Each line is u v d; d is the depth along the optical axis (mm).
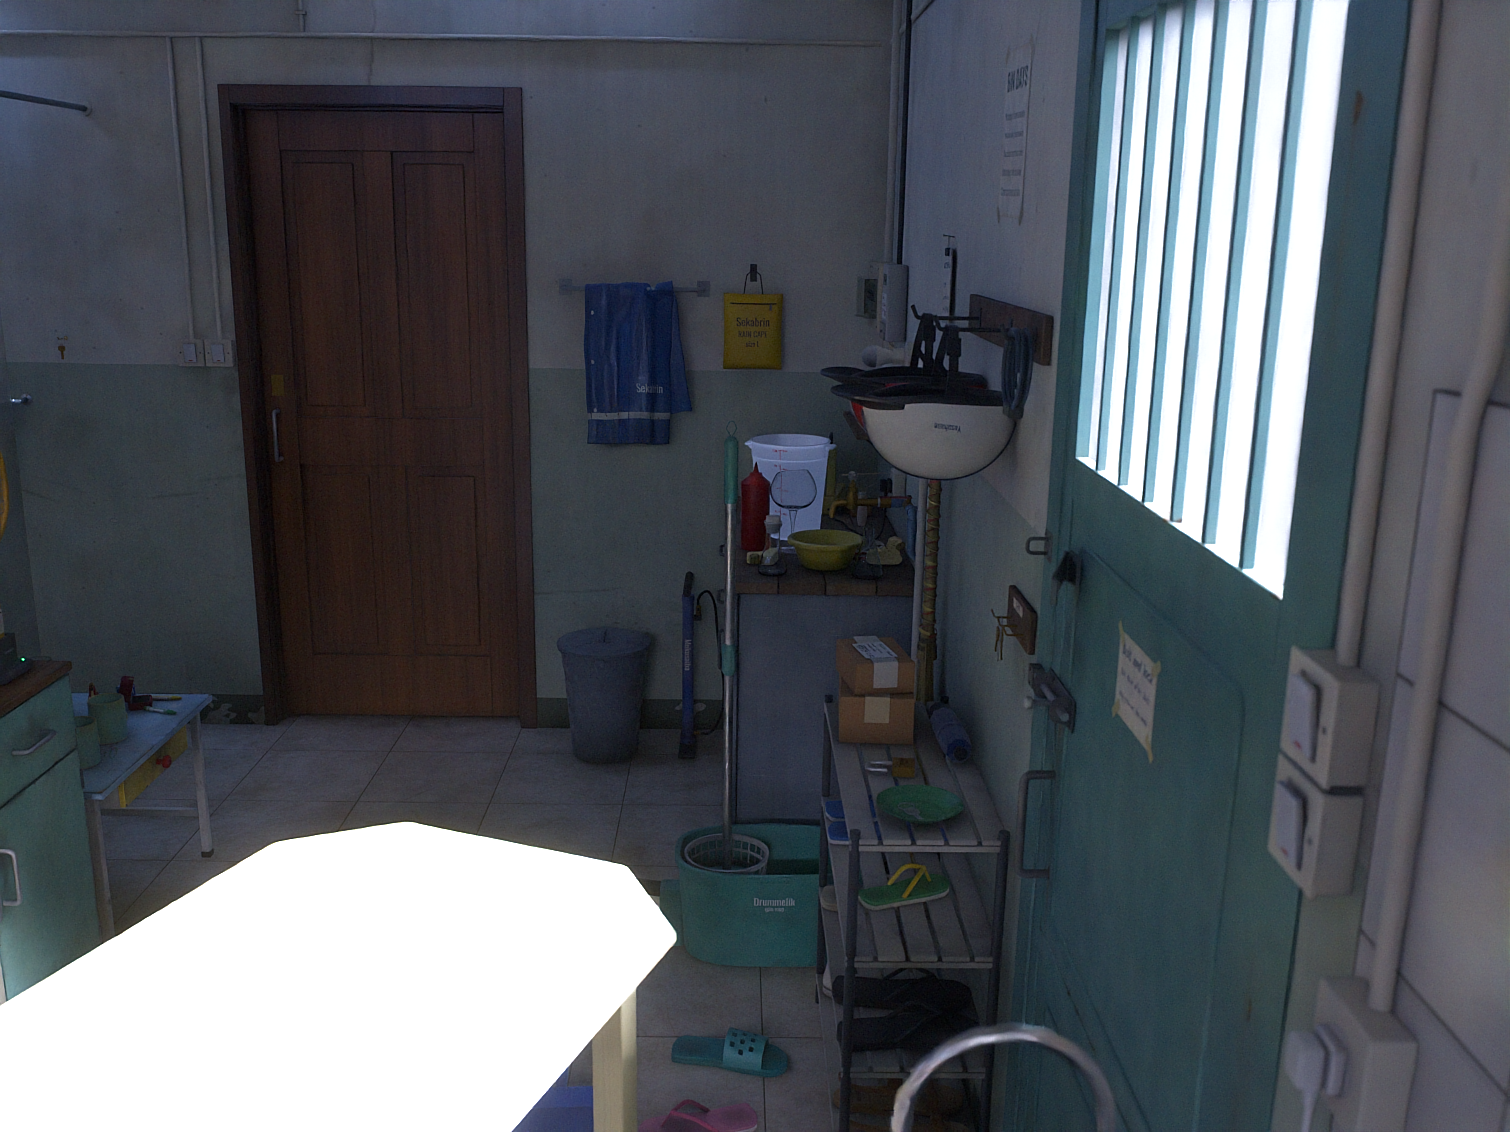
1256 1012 1195
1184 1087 1403
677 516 4482
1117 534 1671
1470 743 844
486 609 4651
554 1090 2629
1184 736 1421
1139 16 1638
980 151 2628
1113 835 1680
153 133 4162
